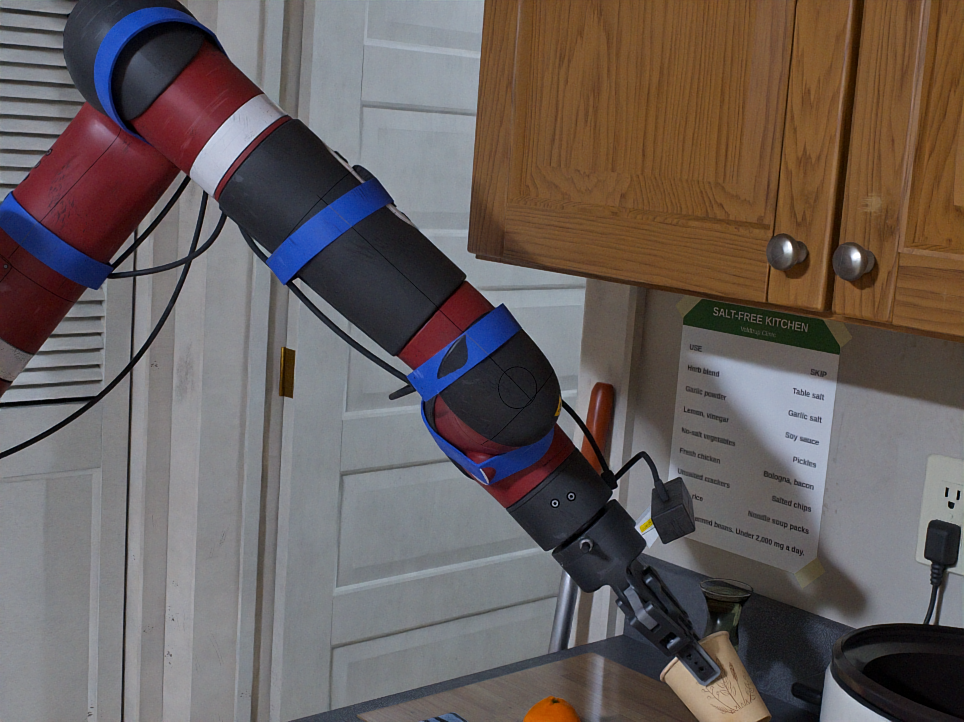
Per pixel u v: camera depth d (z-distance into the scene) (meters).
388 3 2.523
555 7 1.313
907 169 1.046
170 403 2.545
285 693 2.626
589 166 1.292
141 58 1.053
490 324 1.081
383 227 1.072
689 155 1.203
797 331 1.514
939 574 1.380
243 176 1.059
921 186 1.047
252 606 2.578
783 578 1.547
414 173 2.629
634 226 1.253
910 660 1.263
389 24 2.534
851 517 1.477
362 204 1.070
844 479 1.481
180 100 1.057
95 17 1.061
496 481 1.192
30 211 1.219
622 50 1.254
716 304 1.596
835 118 1.090
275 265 1.092
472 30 2.665
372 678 2.770
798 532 1.528
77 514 2.524
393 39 2.551
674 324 1.645
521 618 3.033
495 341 1.078
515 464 1.184
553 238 1.331
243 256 2.454
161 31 1.060
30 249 1.211
